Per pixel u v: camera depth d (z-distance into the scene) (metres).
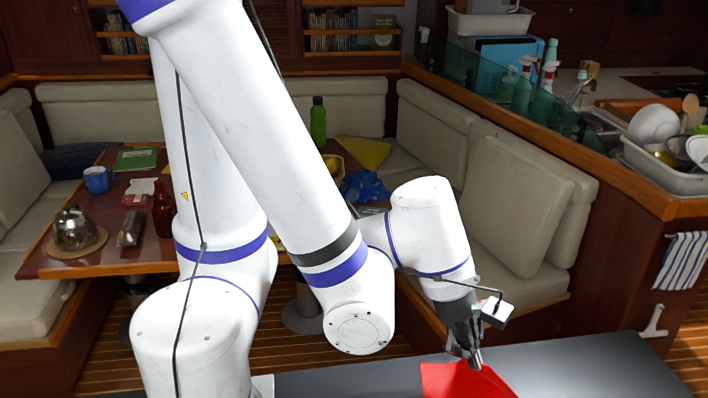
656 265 1.732
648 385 0.964
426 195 0.747
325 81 2.857
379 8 3.052
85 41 2.674
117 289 2.496
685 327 2.335
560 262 1.945
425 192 0.751
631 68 3.008
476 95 2.374
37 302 1.778
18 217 2.197
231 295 0.738
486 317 0.798
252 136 0.540
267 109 0.537
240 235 0.782
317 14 2.888
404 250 0.779
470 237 2.180
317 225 0.599
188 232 0.776
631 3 2.818
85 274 1.512
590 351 1.037
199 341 0.657
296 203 0.581
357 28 2.875
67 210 1.564
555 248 1.944
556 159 1.919
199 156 0.701
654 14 2.716
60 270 1.494
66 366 1.850
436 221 0.756
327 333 0.673
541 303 1.983
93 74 2.762
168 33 0.490
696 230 1.671
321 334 2.256
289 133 0.558
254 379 0.946
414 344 2.089
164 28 0.482
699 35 2.971
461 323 0.845
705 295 2.538
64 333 1.830
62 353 1.824
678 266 1.675
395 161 2.846
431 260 0.779
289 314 2.343
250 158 0.554
